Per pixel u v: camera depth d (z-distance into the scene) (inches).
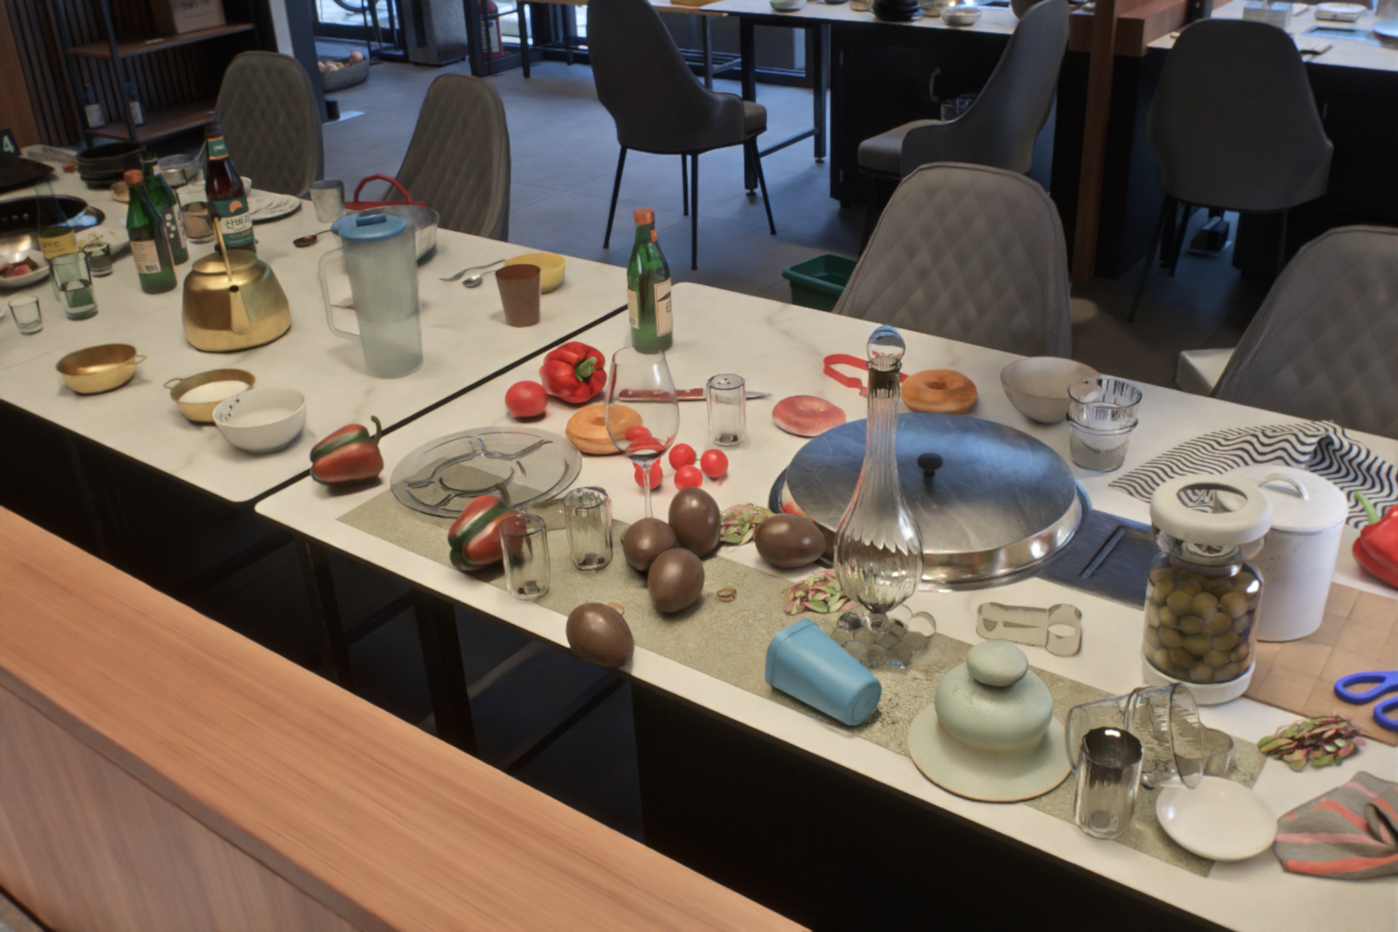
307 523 62.26
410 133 245.91
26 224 111.87
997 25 163.35
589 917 18.93
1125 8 150.83
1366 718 46.18
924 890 57.16
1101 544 57.13
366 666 100.08
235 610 107.58
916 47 174.75
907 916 58.56
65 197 110.43
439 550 59.50
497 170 117.91
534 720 93.57
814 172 210.34
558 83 277.76
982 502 58.18
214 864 22.40
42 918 31.45
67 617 26.38
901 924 59.04
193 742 22.77
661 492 63.30
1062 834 42.33
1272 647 50.10
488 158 119.04
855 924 61.53
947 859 55.47
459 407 72.70
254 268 81.13
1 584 27.60
